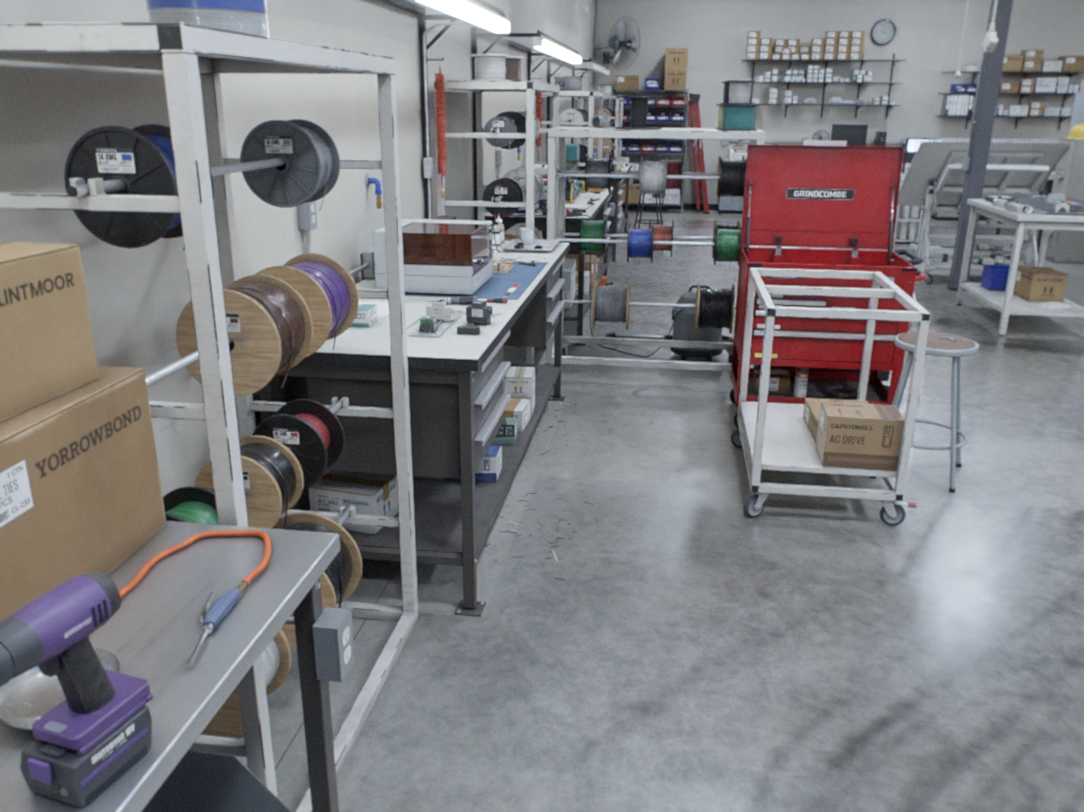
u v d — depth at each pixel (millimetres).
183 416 1625
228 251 2649
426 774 2304
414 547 2910
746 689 2649
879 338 4421
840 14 13590
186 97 1432
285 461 2210
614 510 3812
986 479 4159
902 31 13544
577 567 3340
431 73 5003
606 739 2436
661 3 13890
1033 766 2349
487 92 6491
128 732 1028
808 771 2325
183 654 1255
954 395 3947
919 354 3415
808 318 4468
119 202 1513
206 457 2744
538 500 3902
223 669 1222
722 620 3004
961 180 8631
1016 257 6569
